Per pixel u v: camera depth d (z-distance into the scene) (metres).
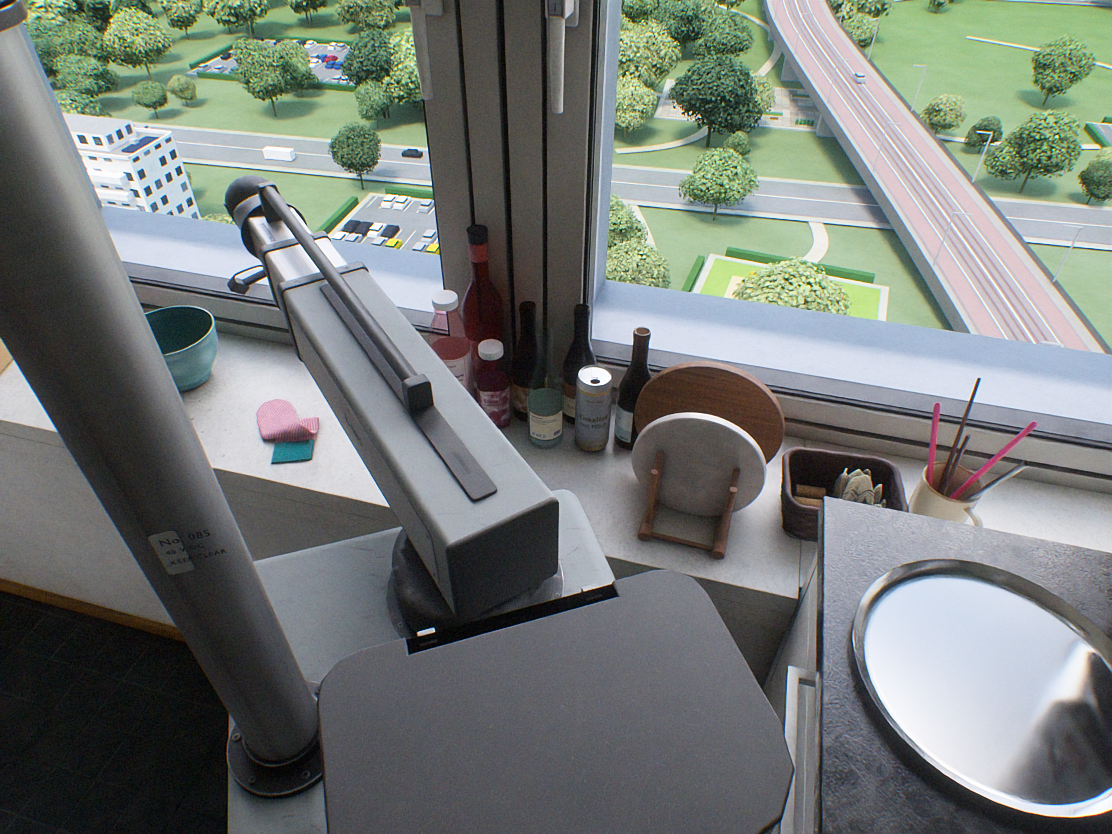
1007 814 0.613
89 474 0.337
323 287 0.756
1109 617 0.756
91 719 1.594
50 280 0.272
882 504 1.060
